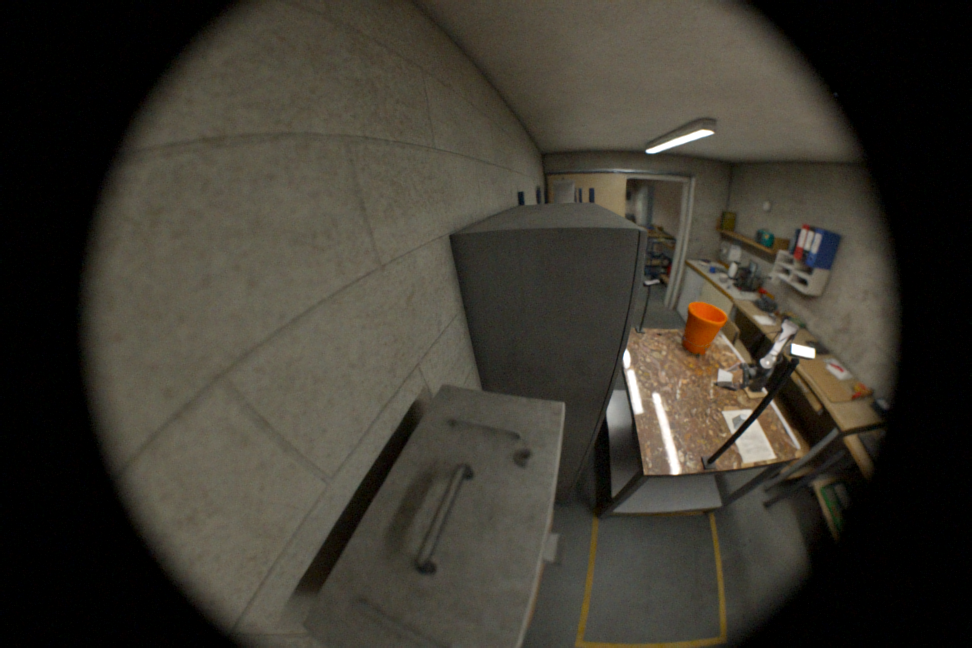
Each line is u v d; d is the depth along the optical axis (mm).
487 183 734
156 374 69
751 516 725
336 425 247
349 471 257
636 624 513
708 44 236
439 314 497
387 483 243
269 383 169
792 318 1095
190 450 84
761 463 501
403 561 161
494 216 770
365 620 100
